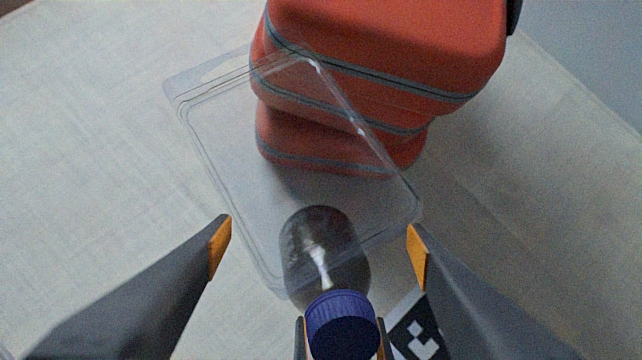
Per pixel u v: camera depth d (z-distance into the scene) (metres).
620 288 0.575
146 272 0.135
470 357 0.117
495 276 0.556
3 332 0.458
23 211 0.501
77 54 0.576
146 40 0.598
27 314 0.467
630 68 0.617
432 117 0.454
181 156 0.550
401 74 0.367
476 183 0.596
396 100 0.400
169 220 0.521
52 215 0.504
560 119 0.652
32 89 0.551
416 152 0.513
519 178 0.609
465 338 0.122
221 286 0.505
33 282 0.478
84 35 0.587
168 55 0.595
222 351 0.482
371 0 0.350
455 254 0.558
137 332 0.105
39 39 0.575
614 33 0.604
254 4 0.643
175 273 0.136
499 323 0.114
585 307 0.559
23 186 0.510
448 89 0.375
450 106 0.398
